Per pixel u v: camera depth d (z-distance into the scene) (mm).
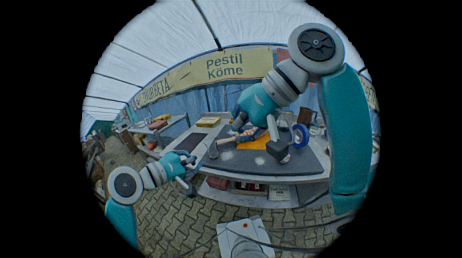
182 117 901
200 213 711
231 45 624
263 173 288
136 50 328
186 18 264
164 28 281
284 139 444
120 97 1155
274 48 572
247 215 678
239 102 129
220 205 809
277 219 566
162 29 282
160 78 1031
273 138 95
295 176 260
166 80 978
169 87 1036
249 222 477
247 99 120
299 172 249
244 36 514
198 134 637
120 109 2129
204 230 535
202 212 724
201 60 754
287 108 907
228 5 197
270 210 679
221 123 786
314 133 429
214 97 1093
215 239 453
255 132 170
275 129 101
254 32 449
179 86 985
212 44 626
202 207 782
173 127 1586
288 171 266
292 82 76
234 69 749
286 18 214
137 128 859
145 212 531
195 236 458
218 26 403
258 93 110
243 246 180
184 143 542
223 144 464
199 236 465
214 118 796
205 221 630
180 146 513
